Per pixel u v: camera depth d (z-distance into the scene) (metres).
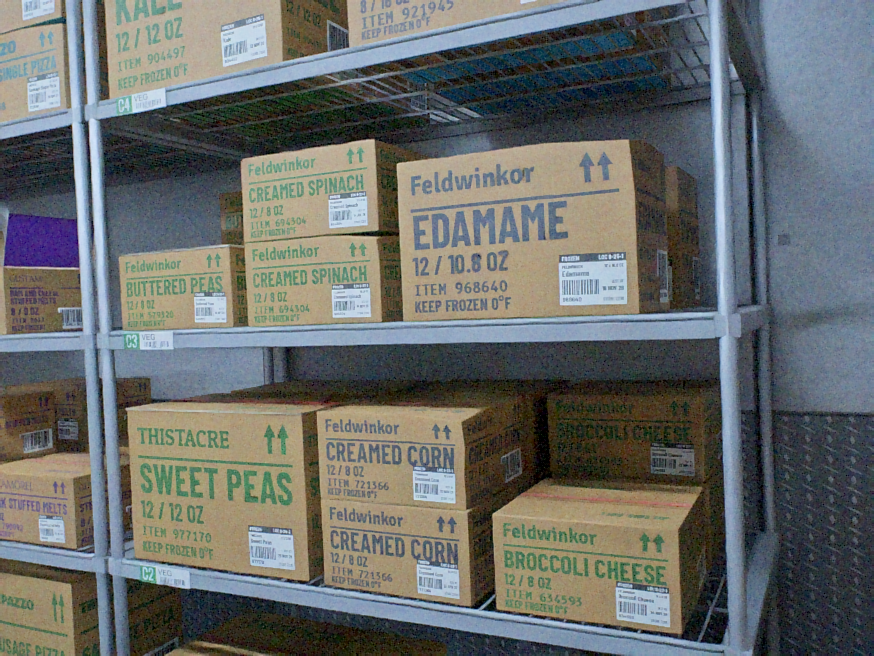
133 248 2.412
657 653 1.141
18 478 1.769
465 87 1.608
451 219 1.273
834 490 1.588
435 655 1.640
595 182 1.166
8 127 1.715
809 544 1.612
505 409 1.439
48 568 1.844
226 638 1.760
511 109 1.809
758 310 1.305
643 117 1.725
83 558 1.667
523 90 1.649
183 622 2.381
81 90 1.628
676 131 1.695
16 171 2.299
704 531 1.367
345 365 2.090
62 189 2.497
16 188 2.575
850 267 1.560
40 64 1.688
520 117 1.819
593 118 1.773
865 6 1.531
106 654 1.649
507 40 1.329
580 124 1.787
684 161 1.691
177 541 1.566
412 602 1.317
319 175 1.383
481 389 1.657
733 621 1.093
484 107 1.779
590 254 1.171
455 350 1.947
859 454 1.566
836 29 1.554
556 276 1.197
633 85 1.647
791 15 1.589
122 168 2.322
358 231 1.354
